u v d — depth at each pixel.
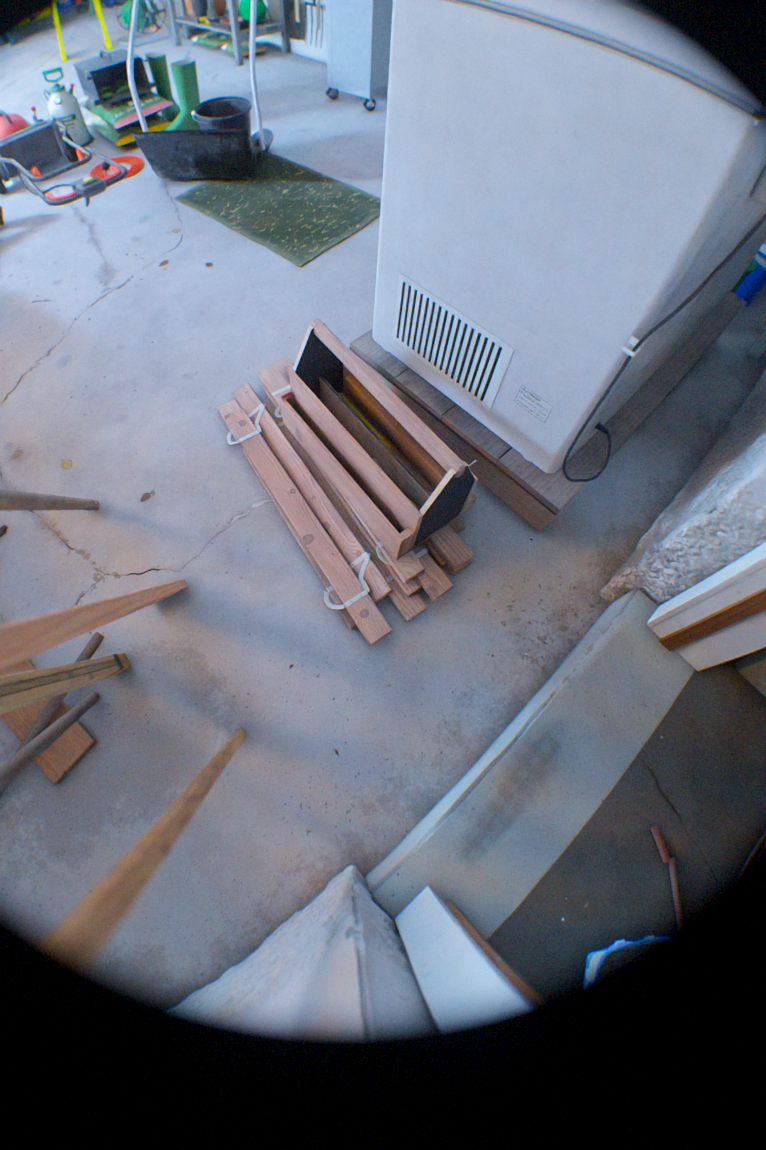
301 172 2.310
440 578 1.183
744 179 0.549
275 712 1.078
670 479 1.401
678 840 0.813
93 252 1.983
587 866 0.803
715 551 0.866
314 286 1.845
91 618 0.451
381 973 0.437
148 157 2.078
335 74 2.673
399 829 0.956
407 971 0.543
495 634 1.170
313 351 1.239
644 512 1.344
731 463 0.951
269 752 1.034
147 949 0.823
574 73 0.578
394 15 0.709
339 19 2.397
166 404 1.540
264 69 3.177
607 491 1.379
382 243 1.084
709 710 0.940
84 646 1.146
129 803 0.972
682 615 0.932
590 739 0.923
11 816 0.941
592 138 0.618
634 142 0.579
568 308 0.821
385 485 1.097
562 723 0.940
